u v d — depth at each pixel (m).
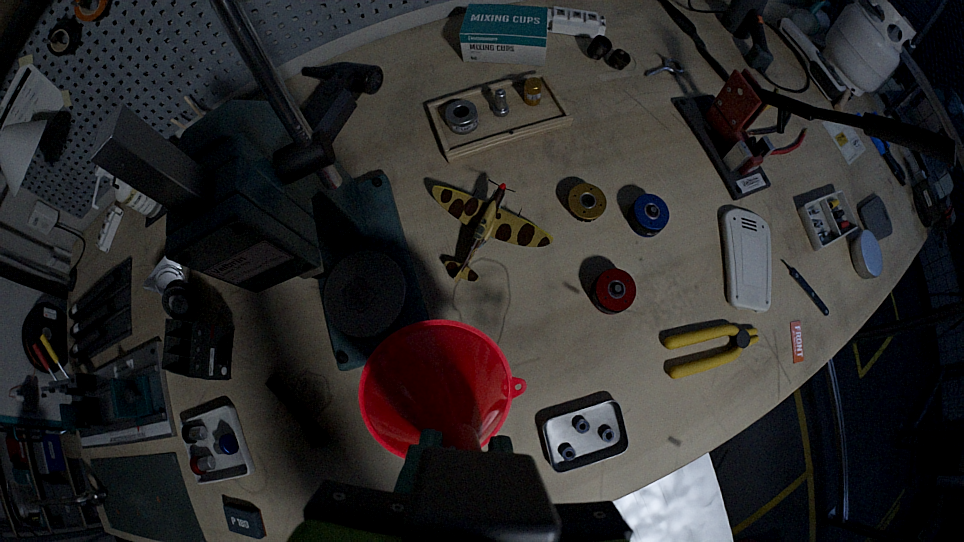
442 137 0.442
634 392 0.361
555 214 0.423
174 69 0.368
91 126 0.328
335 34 0.476
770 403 0.335
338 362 0.374
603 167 0.436
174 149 0.117
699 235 0.402
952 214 0.242
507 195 0.434
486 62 0.500
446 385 0.208
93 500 0.307
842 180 0.404
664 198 0.418
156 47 0.325
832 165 0.413
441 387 0.207
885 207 0.367
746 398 0.342
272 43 0.435
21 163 0.147
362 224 0.390
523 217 0.425
